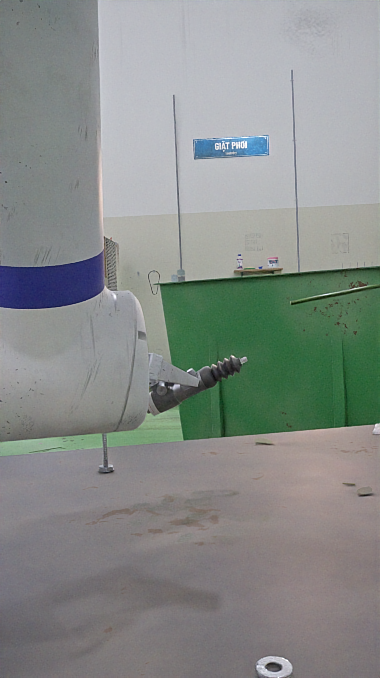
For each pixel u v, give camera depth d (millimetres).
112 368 369
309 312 2035
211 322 2268
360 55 6874
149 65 6987
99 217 360
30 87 300
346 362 1985
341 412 1998
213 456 860
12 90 299
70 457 892
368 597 430
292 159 6964
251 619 407
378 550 510
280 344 2115
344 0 6853
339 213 6969
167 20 6954
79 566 504
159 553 524
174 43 6962
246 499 661
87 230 349
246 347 2196
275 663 353
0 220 326
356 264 6988
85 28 310
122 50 6993
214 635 389
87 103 324
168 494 692
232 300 2202
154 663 361
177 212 7053
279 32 6903
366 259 6980
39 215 326
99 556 523
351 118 6912
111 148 7053
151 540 555
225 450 894
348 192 6953
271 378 2155
